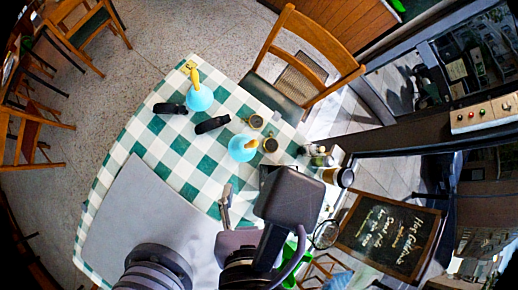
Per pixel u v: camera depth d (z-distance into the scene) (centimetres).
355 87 162.3
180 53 111.8
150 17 104.9
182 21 115.7
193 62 40.8
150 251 24.8
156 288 16.0
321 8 117.5
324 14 121.7
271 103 79.6
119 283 12.0
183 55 112.5
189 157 37.2
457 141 27.3
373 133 72.7
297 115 83.4
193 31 118.0
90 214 23.3
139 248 24.6
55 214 42.6
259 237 10.8
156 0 108.2
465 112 24.5
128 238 26.3
